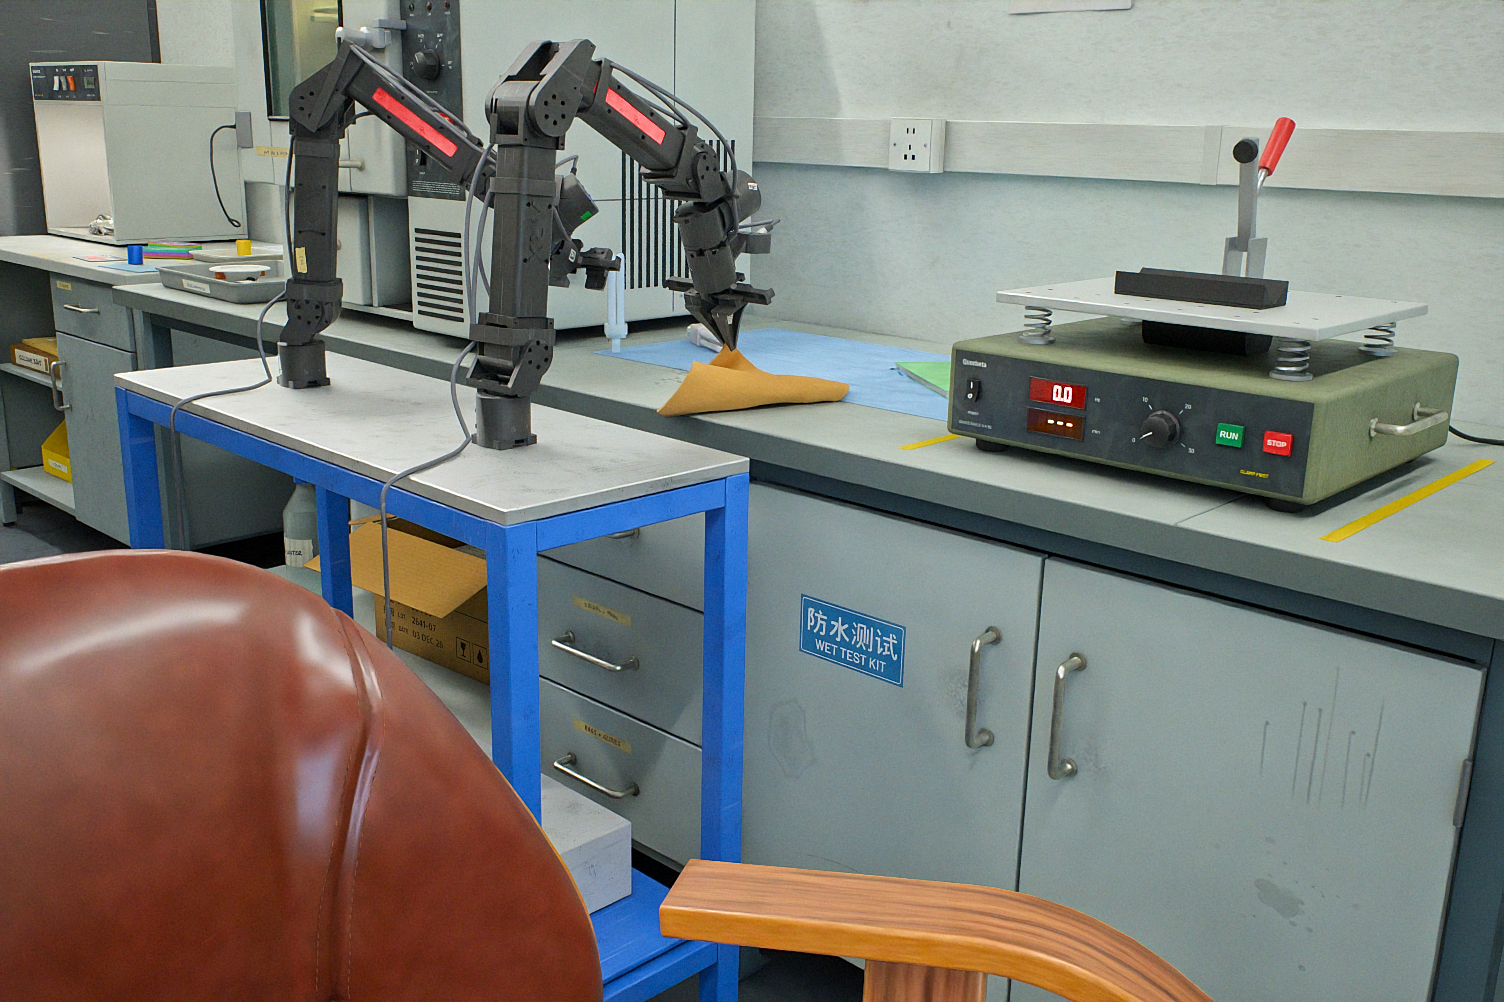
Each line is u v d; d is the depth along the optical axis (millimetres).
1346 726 1264
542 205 1532
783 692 1758
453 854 722
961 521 1535
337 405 1770
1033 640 1484
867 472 1547
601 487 1407
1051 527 1395
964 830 1594
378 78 1784
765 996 1907
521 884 752
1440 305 1813
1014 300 1532
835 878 838
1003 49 2187
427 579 2453
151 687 635
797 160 2481
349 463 1515
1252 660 1315
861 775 1691
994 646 1519
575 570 2019
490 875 738
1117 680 1420
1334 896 1301
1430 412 1450
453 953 731
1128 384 1410
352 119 1821
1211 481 1368
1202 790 1376
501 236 1537
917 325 2395
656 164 1669
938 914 793
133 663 634
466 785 732
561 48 1517
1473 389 1803
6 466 3906
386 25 2052
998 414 1524
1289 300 1522
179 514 1796
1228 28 1939
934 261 2347
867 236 2435
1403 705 1225
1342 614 1260
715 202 1748
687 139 1669
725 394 1726
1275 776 1320
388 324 2409
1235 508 1358
